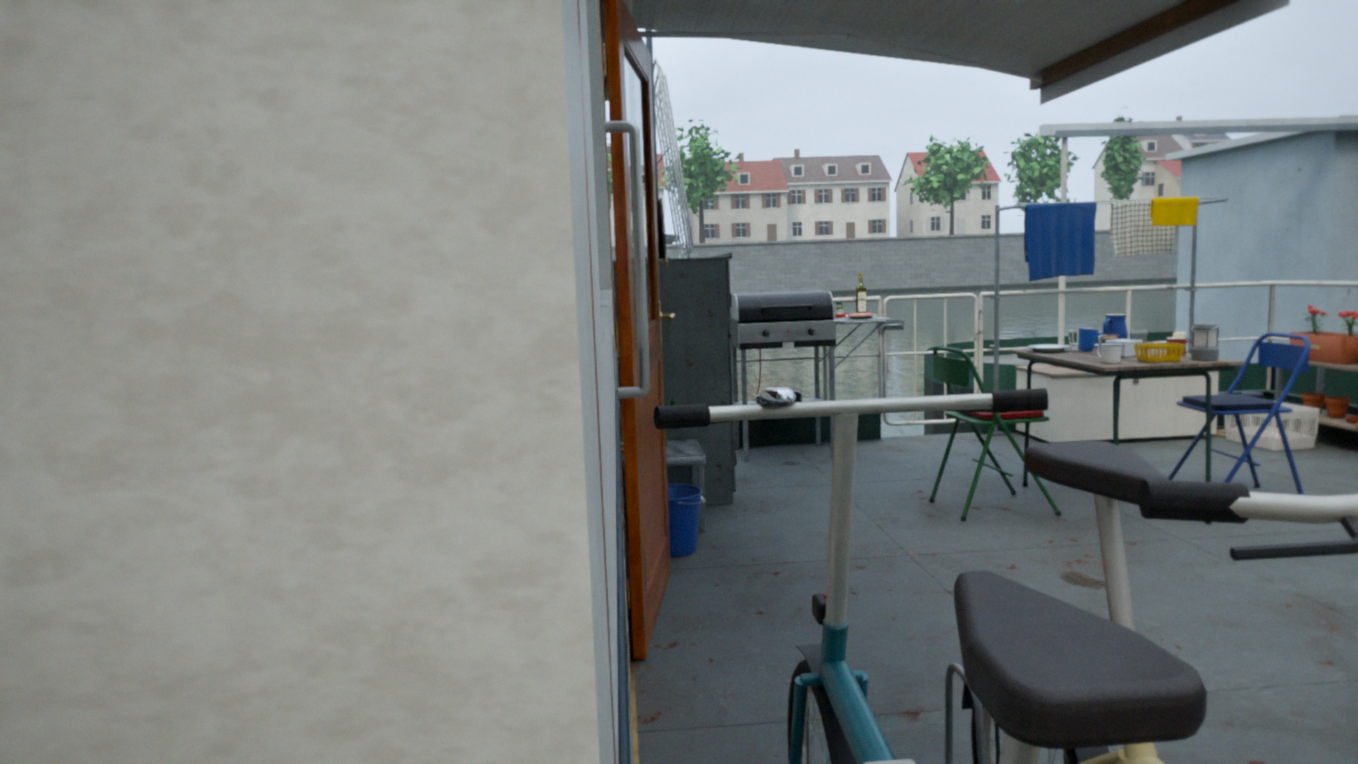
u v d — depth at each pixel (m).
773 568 3.599
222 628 0.126
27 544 0.122
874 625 2.990
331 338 0.122
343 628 0.127
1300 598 3.089
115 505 0.123
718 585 3.427
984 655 0.667
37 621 0.124
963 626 0.737
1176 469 4.579
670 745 2.276
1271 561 3.469
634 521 2.711
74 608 0.124
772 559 3.712
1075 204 5.999
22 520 0.122
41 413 0.120
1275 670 2.564
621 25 2.590
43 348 0.119
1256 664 2.606
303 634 0.127
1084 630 0.697
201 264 0.119
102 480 0.122
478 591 0.128
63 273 0.118
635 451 2.683
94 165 0.117
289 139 0.118
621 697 0.313
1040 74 4.224
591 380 0.177
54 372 0.120
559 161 0.121
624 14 2.660
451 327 0.123
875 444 6.033
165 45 0.116
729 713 2.430
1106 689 0.606
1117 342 4.167
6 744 0.125
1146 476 1.188
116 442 0.121
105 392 0.121
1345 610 2.972
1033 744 0.610
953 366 4.190
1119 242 6.046
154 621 0.125
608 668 0.206
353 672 0.128
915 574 3.469
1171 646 2.747
